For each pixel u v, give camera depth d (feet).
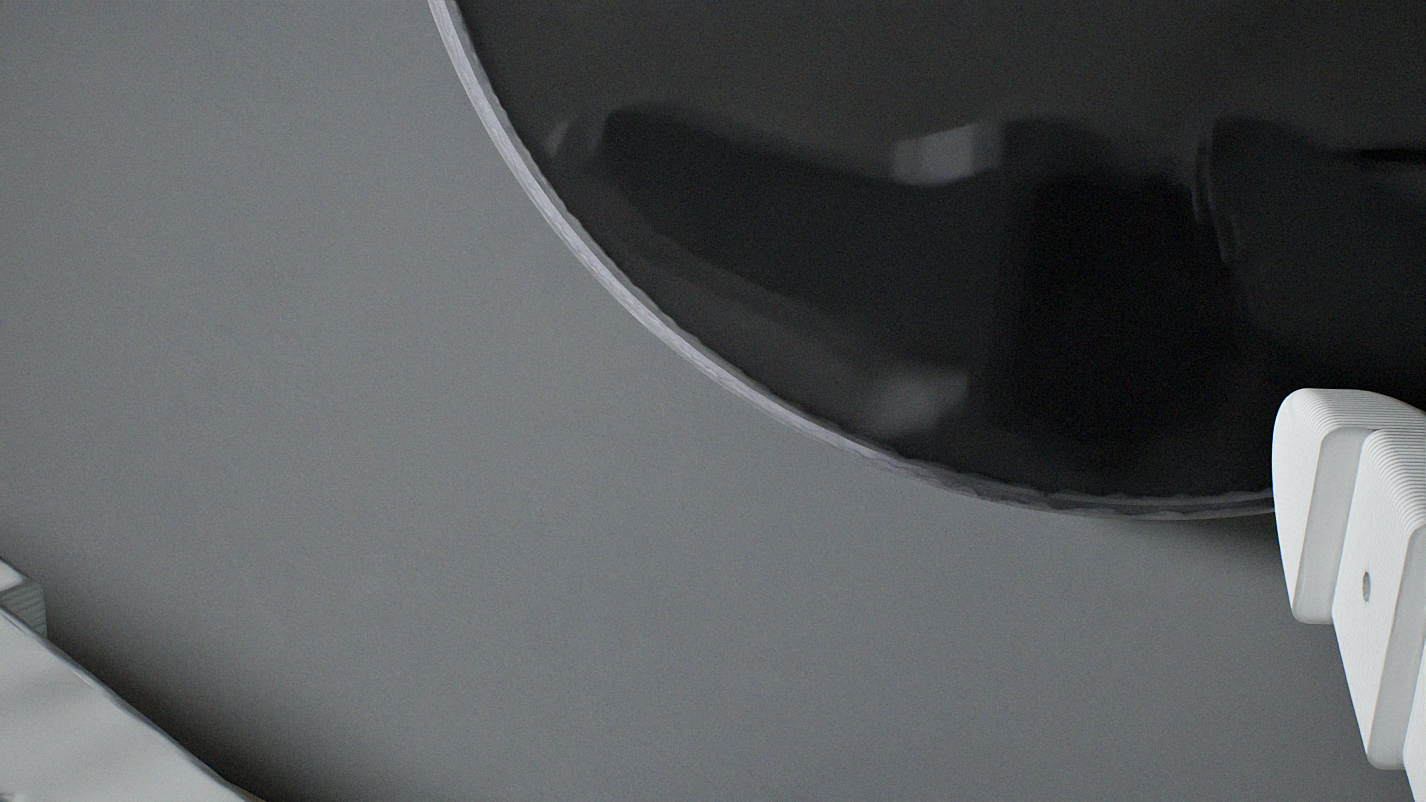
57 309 0.911
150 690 0.927
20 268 0.910
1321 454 0.527
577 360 0.895
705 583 0.901
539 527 0.904
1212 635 0.886
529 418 0.899
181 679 0.925
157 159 0.900
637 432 0.896
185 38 0.893
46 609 0.927
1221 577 0.883
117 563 0.922
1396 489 0.507
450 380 0.900
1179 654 0.888
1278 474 0.555
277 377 0.906
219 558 0.918
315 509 0.912
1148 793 0.895
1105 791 0.897
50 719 0.436
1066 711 0.894
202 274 0.904
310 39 0.889
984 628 0.893
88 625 0.926
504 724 0.915
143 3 0.893
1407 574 0.499
